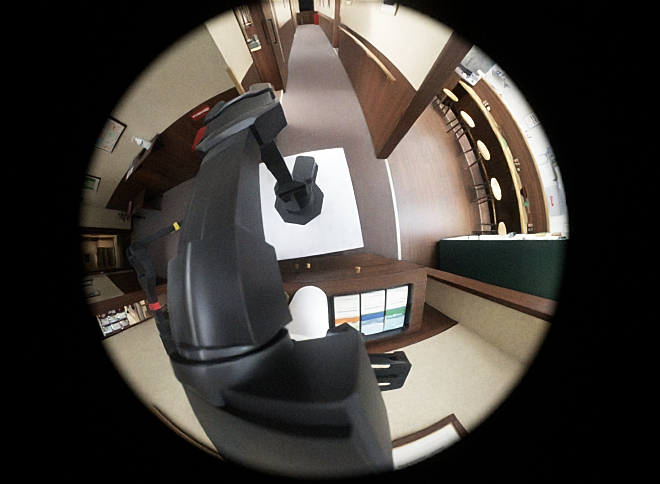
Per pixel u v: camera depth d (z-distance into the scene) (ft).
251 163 0.213
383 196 4.308
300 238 1.754
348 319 1.540
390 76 1.635
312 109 4.420
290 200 1.486
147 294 0.500
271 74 3.391
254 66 1.636
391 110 2.520
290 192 1.298
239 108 0.296
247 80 1.644
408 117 2.158
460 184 4.263
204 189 0.164
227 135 0.234
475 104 2.420
